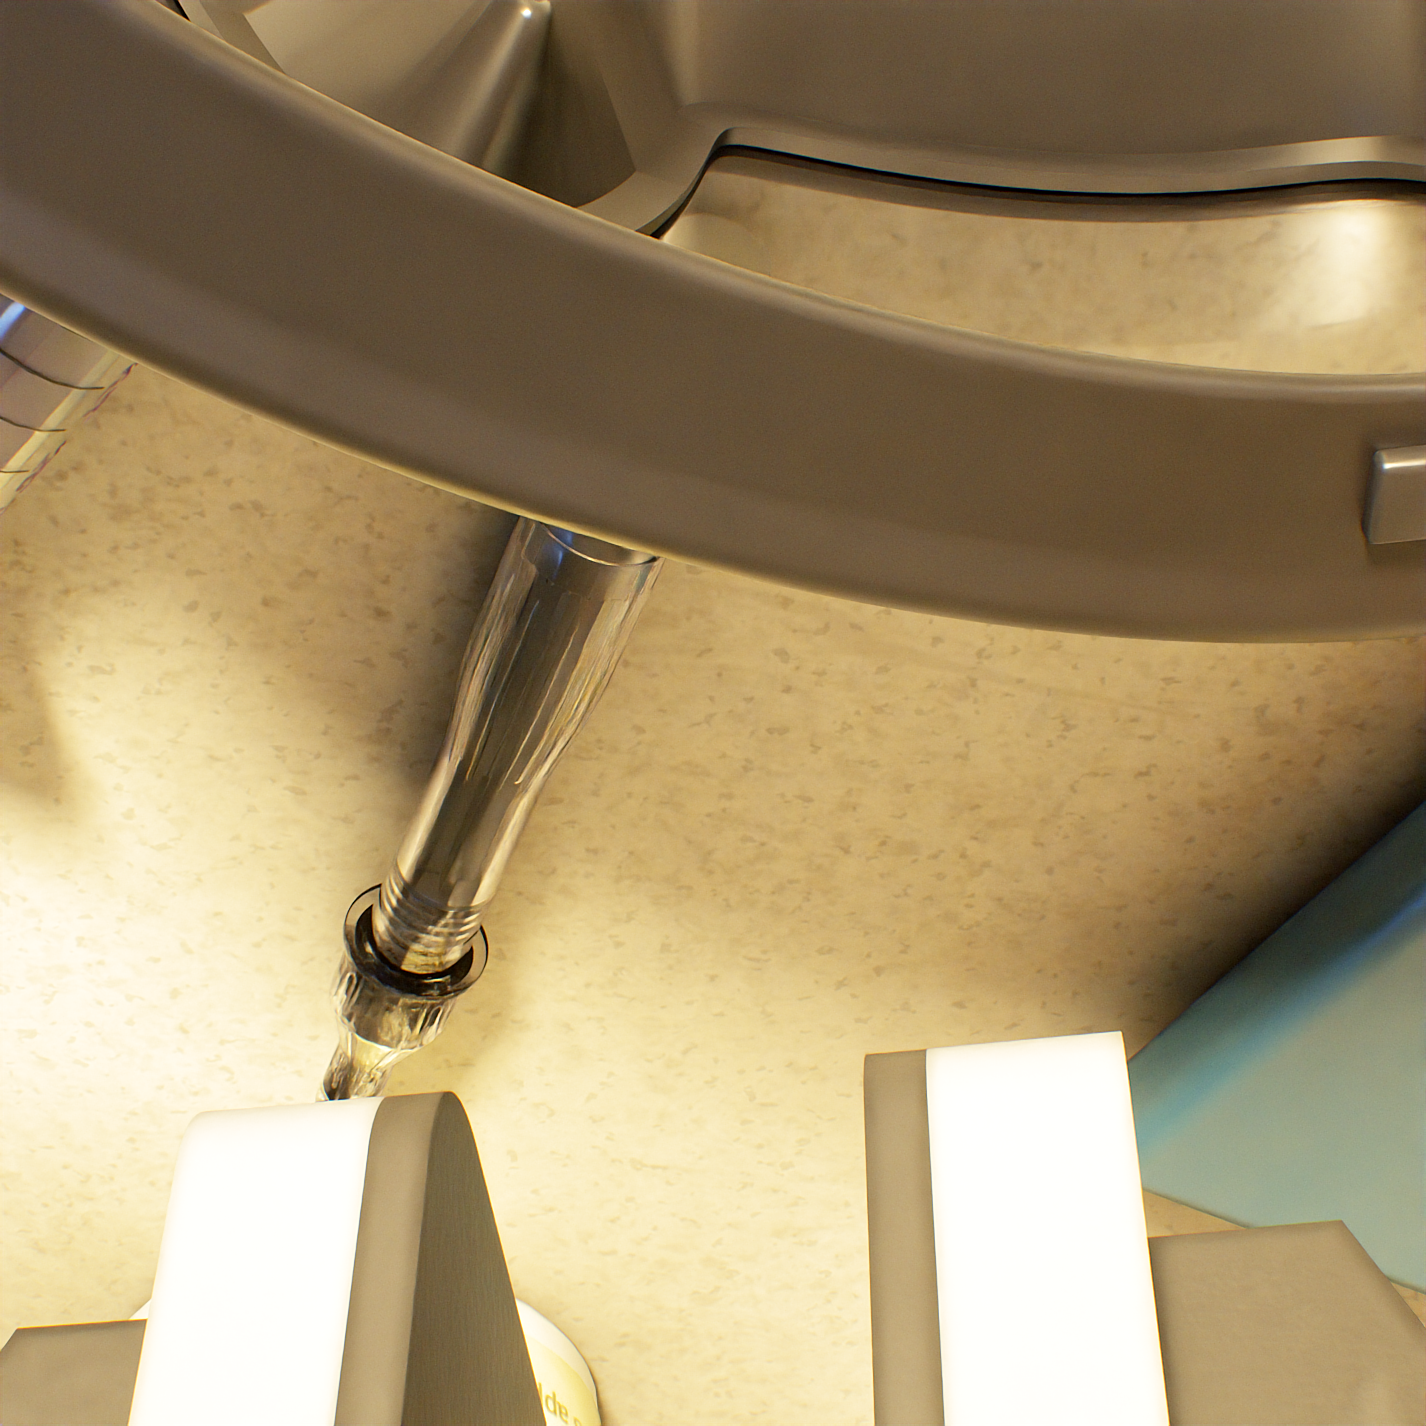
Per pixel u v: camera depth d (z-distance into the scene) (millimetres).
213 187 192
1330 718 326
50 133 190
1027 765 331
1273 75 266
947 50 263
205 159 191
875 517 210
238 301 198
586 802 336
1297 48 265
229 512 309
